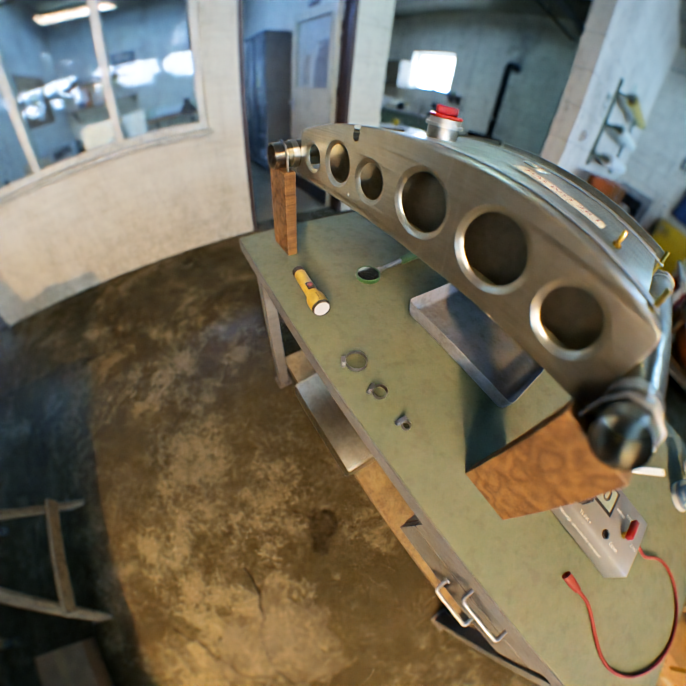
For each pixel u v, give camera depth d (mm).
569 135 1203
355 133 415
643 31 700
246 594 724
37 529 641
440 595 437
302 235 791
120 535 760
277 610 700
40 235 1205
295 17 1666
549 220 202
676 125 1527
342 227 843
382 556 869
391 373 496
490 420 443
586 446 191
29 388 1073
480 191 251
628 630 172
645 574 227
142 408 1157
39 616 409
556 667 166
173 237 1923
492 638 288
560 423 213
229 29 1064
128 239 1693
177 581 703
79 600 525
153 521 836
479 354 539
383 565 846
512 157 417
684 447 387
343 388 467
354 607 732
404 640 647
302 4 1851
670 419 1302
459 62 3609
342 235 808
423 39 3834
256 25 2758
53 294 1508
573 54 2097
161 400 1203
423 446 407
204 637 582
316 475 1072
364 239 803
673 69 1176
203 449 1081
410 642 641
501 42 2802
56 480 816
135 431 1074
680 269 1344
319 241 774
